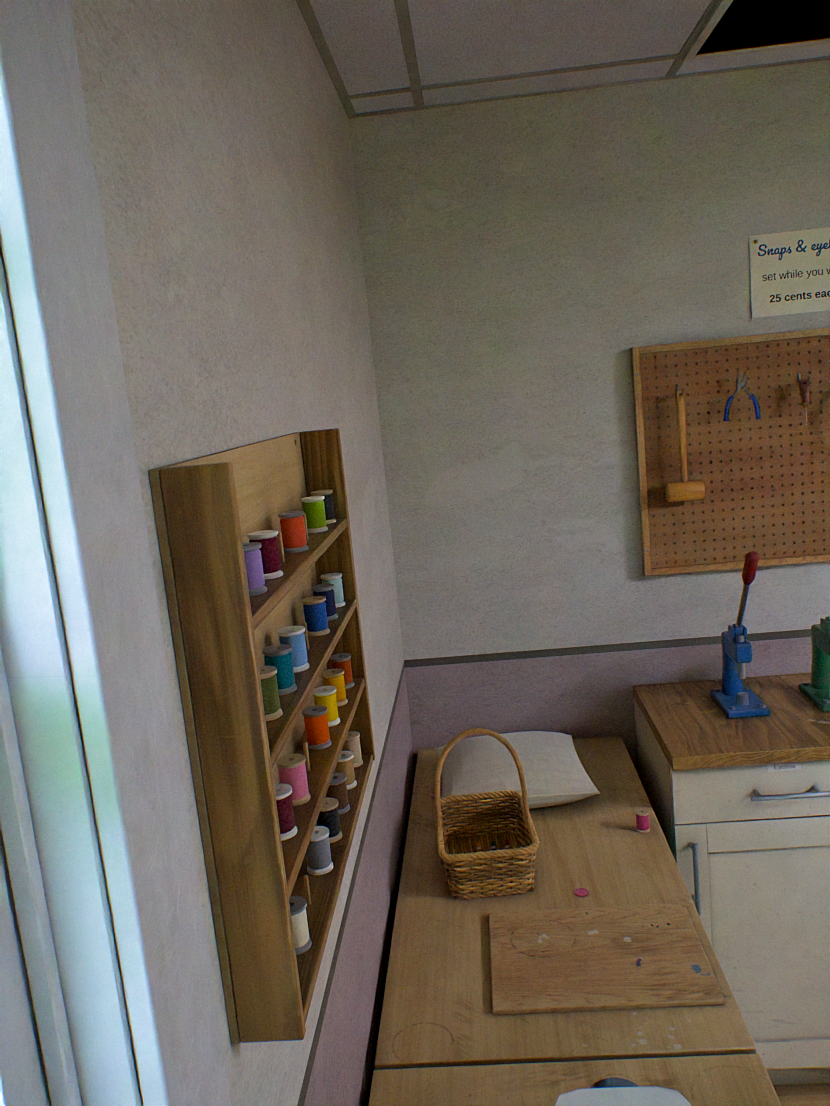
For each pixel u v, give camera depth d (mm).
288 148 1428
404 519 2512
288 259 1348
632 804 2146
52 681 536
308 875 1018
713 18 1878
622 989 1492
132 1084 579
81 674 539
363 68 2005
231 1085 770
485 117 2323
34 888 547
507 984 1533
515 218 2360
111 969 566
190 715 728
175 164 833
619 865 1886
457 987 1552
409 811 2381
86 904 559
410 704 2601
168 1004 600
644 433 2409
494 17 1799
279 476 1122
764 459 2402
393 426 2470
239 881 750
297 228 1447
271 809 738
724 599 2496
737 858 2108
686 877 2115
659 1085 1297
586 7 1795
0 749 531
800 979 2150
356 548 1808
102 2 686
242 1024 773
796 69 2261
